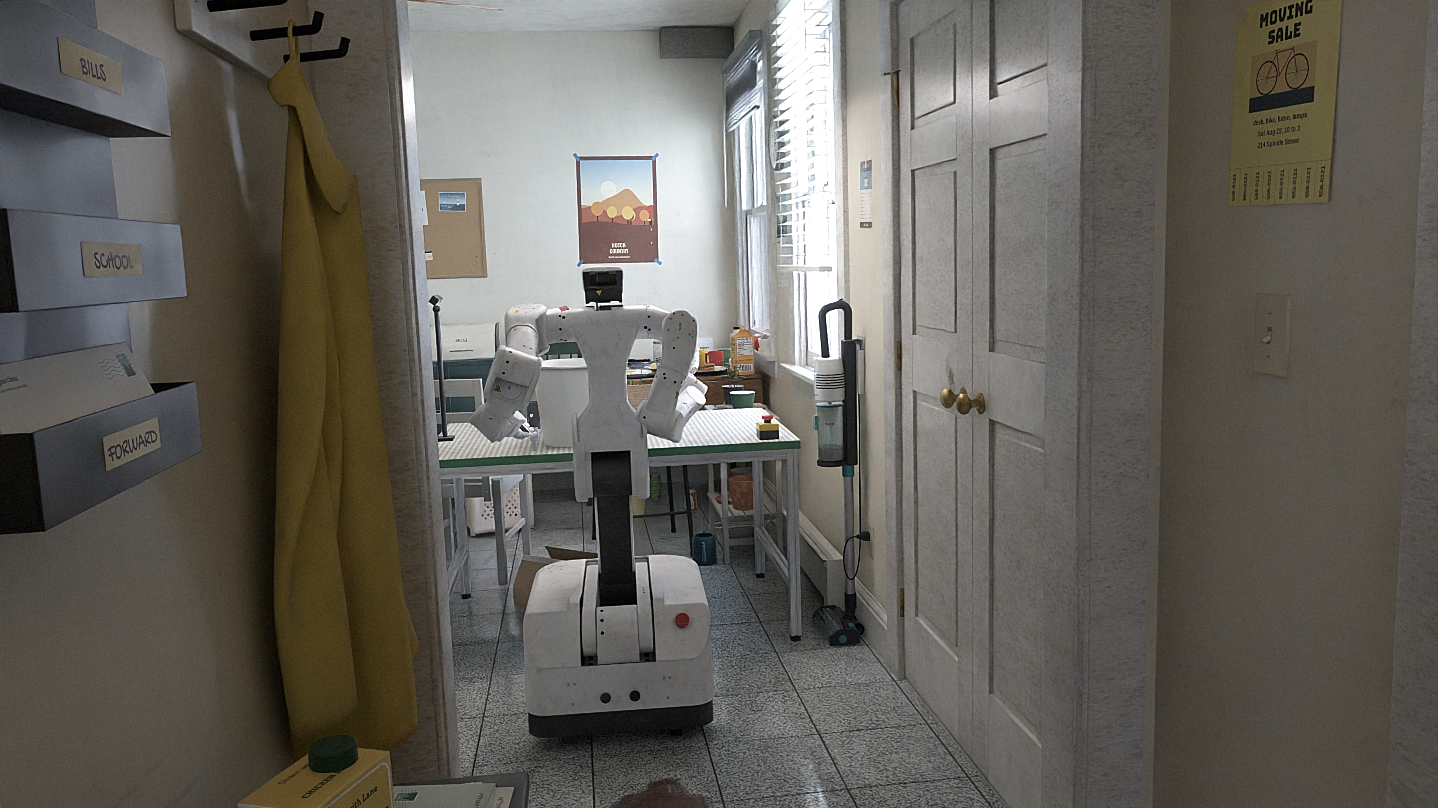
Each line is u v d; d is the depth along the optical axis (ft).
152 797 3.019
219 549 3.675
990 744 8.656
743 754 9.428
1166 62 5.606
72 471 2.279
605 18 18.730
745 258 19.934
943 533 9.572
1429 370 3.919
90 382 2.636
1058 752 6.242
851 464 12.035
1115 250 5.633
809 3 12.943
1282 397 4.845
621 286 10.482
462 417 14.183
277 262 4.581
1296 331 4.728
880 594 11.695
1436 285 3.867
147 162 3.217
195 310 3.560
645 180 20.197
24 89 2.158
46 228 2.219
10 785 2.294
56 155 2.618
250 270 4.191
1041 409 7.379
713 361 18.432
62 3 2.690
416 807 3.429
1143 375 5.746
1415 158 4.016
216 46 3.764
